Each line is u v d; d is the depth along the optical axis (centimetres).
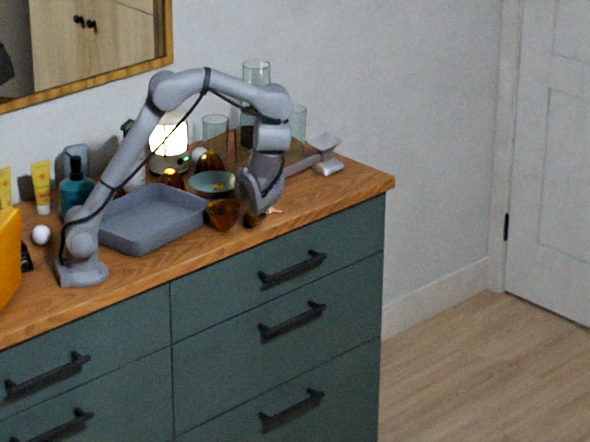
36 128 341.6
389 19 416.3
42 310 294.3
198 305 323.0
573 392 428.1
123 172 298.7
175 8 360.3
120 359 311.3
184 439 332.4
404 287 457.4
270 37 385.7
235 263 327.3
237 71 381.0
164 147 350.9
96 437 313.1
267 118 296.7
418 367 441.3
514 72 454.6
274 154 304.7
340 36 404.2
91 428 311.3
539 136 455.1
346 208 348.3
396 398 425.5
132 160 298.2
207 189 346.8
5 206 318.7
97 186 300.4
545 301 471.3
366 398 375.5
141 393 318.6
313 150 369.9
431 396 426.4
